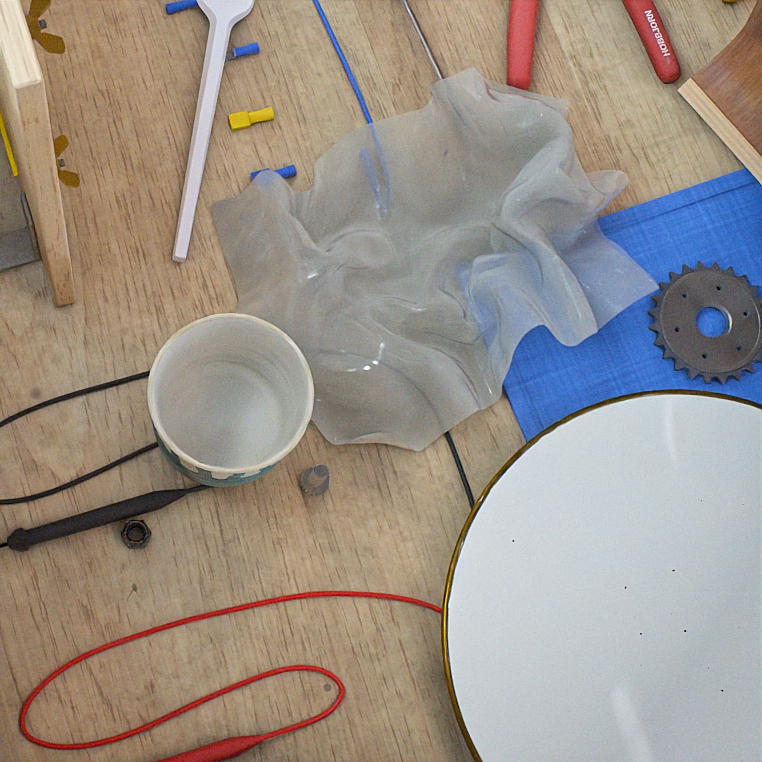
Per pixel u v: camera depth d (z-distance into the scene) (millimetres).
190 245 893
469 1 940
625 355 874
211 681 824
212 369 850
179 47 929
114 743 814
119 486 853
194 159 898
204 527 847
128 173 905
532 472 835
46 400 866
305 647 829
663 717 809
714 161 912
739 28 938
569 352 874
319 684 824
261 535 846
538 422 862
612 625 822
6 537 844
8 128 802
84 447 859
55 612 833
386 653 829
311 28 933
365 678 825
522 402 865
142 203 900
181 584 838
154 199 901
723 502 842
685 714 809
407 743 815
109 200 901
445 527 849
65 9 935
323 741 815
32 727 816
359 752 814
